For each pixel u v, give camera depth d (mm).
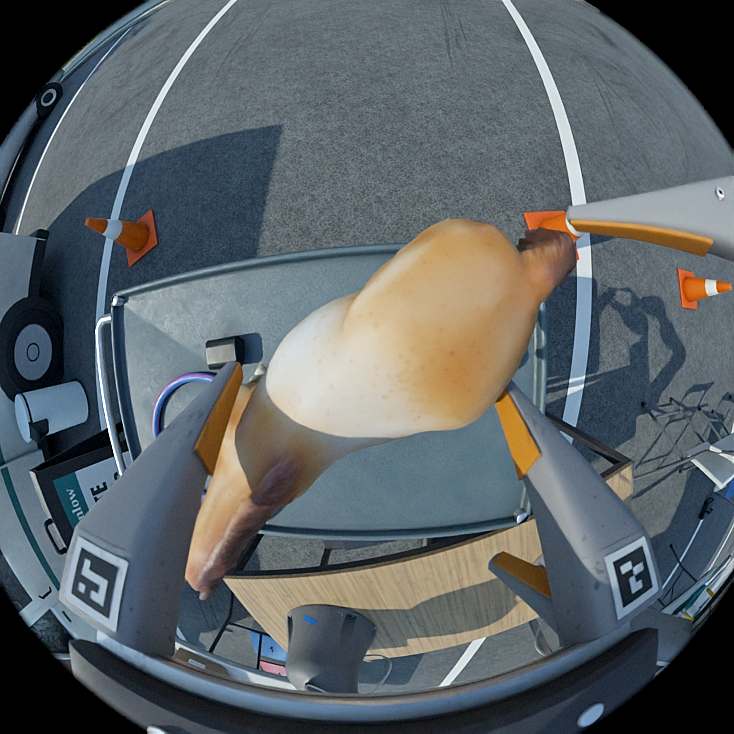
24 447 977
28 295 999
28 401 910
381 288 69
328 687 350
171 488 55
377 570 544
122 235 1104
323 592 563
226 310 458
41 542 865
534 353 434
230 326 461
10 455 815
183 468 61
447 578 538
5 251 669
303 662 405
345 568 568
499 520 464
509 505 466
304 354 82
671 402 1180
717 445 576
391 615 562
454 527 468
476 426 453
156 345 474
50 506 550
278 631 600
